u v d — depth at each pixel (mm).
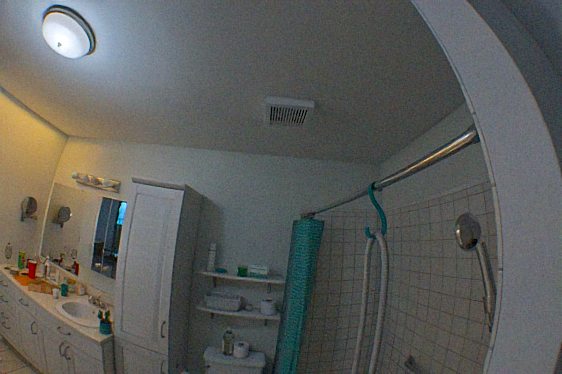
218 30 677
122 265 1025
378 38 632
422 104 929
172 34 688
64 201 1515
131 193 1215
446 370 465
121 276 995
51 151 1562
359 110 1070
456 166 882
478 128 204
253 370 959
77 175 1518
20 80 830
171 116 1300
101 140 1804
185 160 1763
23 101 1094
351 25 606
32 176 1299
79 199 1543
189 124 1392
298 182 1725
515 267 110
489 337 362
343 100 1008
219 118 1289
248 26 658
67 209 1488
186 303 1226
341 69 811
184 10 590
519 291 93
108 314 868
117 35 662
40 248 1282
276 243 1528
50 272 1138
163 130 1513
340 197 1684
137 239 1104
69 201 1522
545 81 139
